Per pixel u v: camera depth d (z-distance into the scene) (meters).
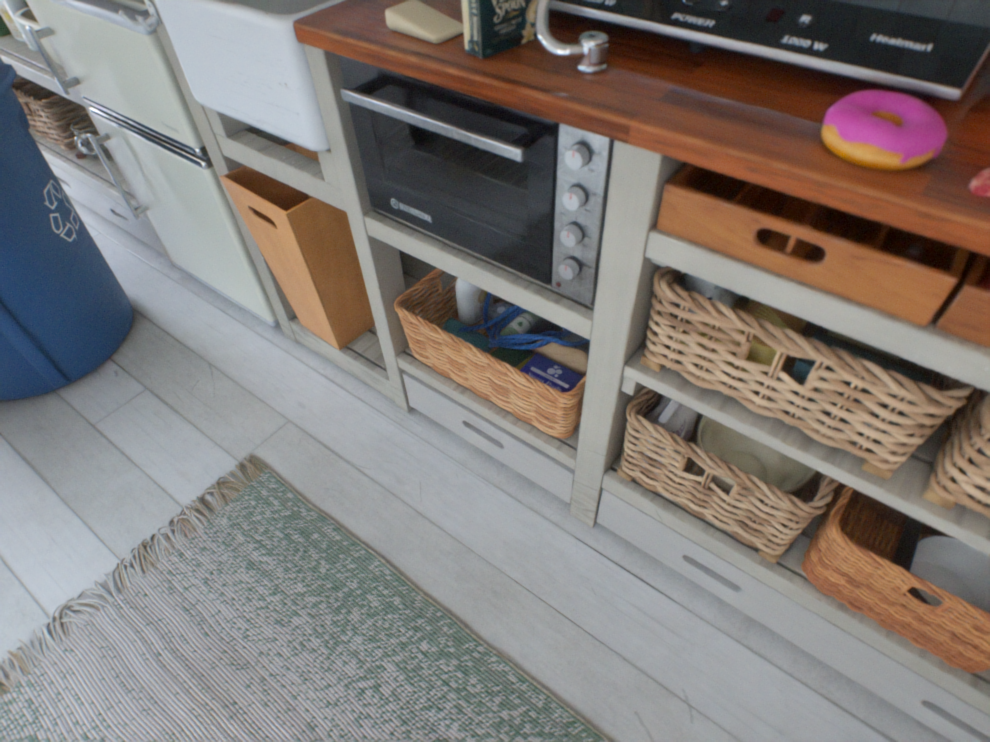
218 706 1.099
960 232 0.515
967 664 0.888
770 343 0.739
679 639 1.156
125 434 1.527
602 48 0.697
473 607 1.210
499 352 1.259
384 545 1.304
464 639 1.163
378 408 1.555
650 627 1.173
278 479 1.416
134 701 1.109
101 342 1.656
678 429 1.025
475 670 1.125
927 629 0.897
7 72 1.288
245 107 1.072
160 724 1.084
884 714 1.062
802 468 1.041
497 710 1.079
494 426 1.313
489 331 1.382
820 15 0.662
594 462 1.137
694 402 0.872
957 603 0.811
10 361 1.508
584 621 1.184
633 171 0.691
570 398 1.094
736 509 0.990
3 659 1.161
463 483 1.400
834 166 0.565
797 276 0.657
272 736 1.065
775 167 0.576
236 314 1.811
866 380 0.694
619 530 1.252
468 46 0.755
